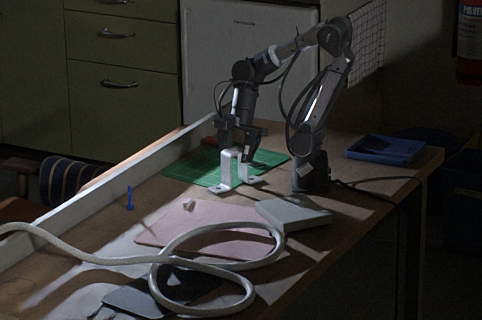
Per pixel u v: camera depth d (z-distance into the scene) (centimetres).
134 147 558.1
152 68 541.1
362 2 527.1
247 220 334.1
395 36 549.7
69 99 566.3
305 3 508.1
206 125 385.0
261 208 335.0
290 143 344.8
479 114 543.1
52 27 558.4
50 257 318.5
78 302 297.1
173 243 319.1
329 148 378.6
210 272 306.3
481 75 520.0
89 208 339.3
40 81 570.6
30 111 578.5
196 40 526.7
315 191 349.5
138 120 552.7
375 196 345.0
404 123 560.3
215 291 300.3
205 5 519.6
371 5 520.9
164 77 539.7
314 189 349.9
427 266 494.4
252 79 346.2
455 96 545.5
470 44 517.0
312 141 344.0
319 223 329.4
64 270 311.9
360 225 331.4
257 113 524.1
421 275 390.7
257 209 337.2
